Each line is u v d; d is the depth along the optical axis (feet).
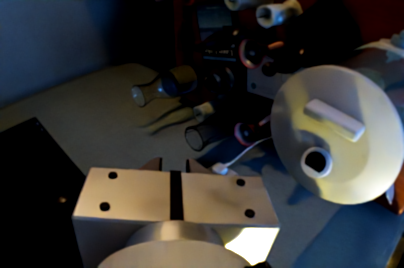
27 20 3.254
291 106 1.130
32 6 3.194
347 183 1.066
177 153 2.647
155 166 0.736
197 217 0.521
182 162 2.546
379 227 1.892
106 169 0.613
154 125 3.028
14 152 2.168
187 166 0.773
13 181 1.895
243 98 2.576
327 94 0.973
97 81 4.031
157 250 0.385
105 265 0.410
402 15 1.254
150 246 0.393
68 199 1.753
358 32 1.504
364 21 1.437
